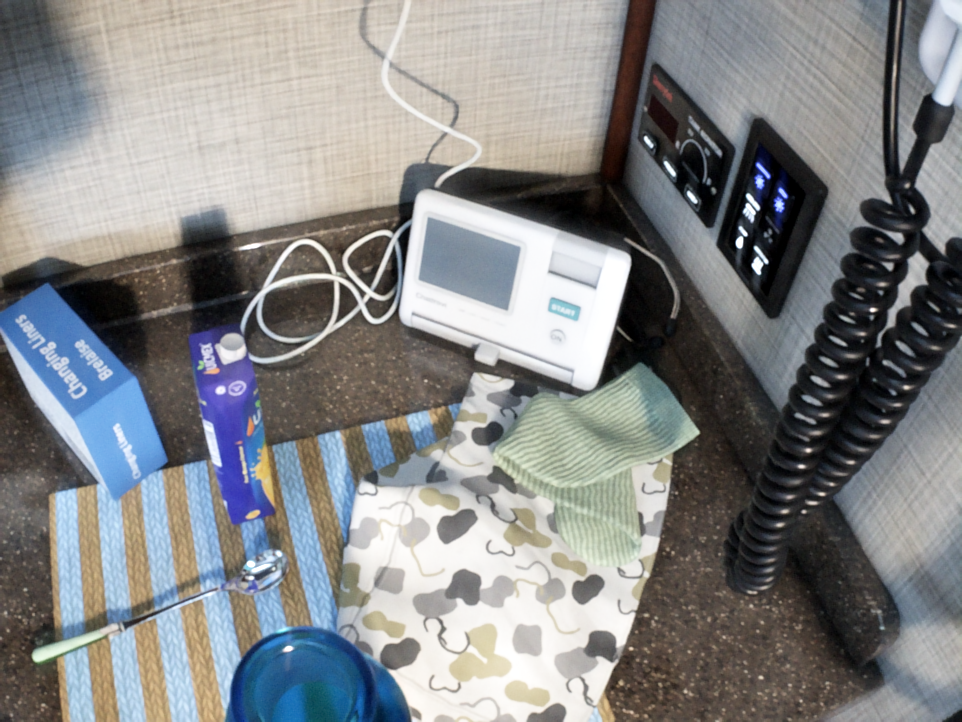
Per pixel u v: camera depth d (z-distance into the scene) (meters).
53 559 0.561
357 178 0.733
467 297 0.698
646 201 0.781
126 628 0.527
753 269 0.615
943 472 0.467
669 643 0.564
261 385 0.692
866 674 0.551
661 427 0.678
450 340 0.733
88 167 0.623
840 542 0.559
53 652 0.505
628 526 0.599
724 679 0.547
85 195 0.641
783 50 0.531
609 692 0.538
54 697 0.496
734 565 0.482
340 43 0.629
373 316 0.753
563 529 0.609
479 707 0.516
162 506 0.602
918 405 0.480
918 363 0.316
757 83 0.570
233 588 0.556
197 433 0.654
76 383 0.548
